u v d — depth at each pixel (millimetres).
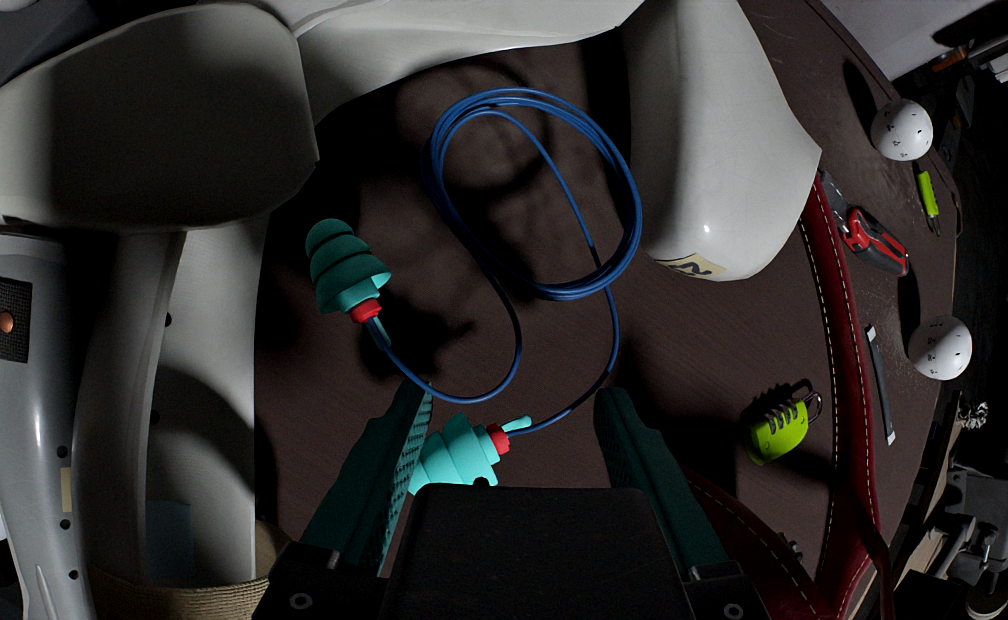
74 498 105
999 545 298
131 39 107
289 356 201
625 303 234
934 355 247
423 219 218
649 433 131
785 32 289
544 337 225
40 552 113
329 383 204
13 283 103
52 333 119
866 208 289
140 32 107
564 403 224
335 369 205
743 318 250
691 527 88
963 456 406
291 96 114
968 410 420
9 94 98
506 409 219
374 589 61
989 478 342
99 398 110
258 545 184
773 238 188
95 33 165
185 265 181
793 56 287
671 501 98
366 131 215
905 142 253
